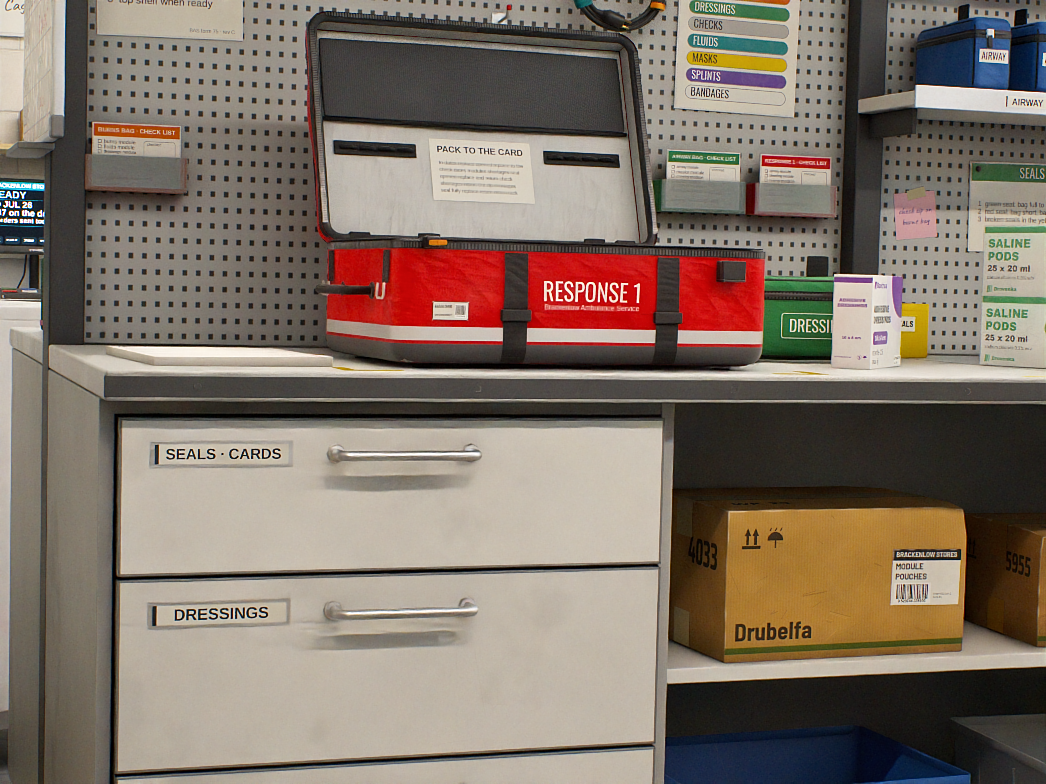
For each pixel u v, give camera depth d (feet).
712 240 10.253
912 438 10.498
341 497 7.322
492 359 7.644
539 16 9.876
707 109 10.191
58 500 8.557
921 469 10.527
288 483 7.254
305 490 7.276
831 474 10.357
